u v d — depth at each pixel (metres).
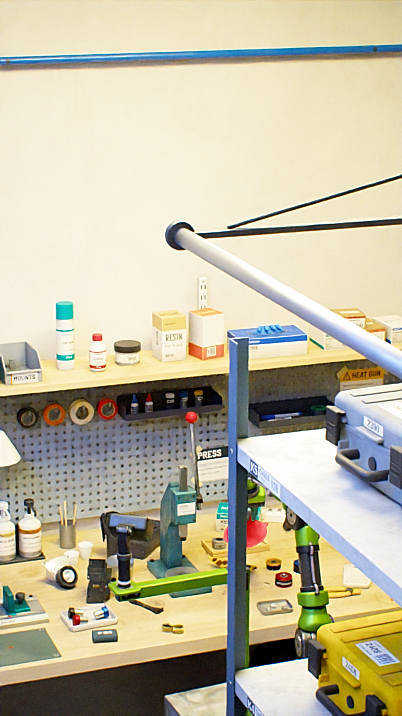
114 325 4.575
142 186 4.492
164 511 4.362
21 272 4.436
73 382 4.292
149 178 4.493
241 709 2.856
